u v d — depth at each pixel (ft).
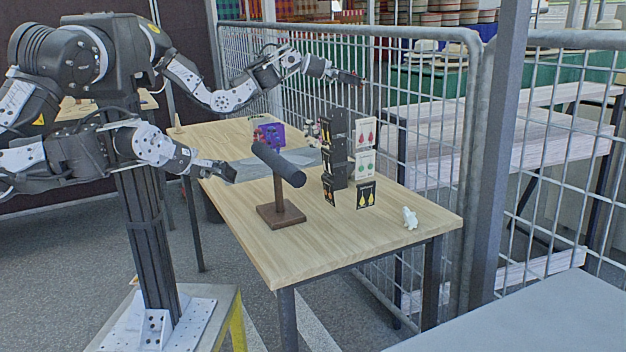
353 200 3.680
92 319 6.119
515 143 5.214
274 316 5.970
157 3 9.394
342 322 5.792
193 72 3.349
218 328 3.588
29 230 8.790
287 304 2.893
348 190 3.883
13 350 5.645
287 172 2.962
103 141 9.769
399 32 4.052
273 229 3.242
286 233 3.201
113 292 6.682
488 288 3.377
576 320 2.221
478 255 3.320
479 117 3.385
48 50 2.181
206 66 10.270
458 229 3.878
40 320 6.165
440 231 3.214
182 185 10.410
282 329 2.991
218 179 4.292
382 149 5.296
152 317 3.464
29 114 2.118
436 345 2.100
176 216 9.044
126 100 2.847
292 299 2.899
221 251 7.643
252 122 5.268
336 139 3.403
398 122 4.456
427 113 4.796
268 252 2.965
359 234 3.134
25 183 2.043
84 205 9.808
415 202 3.586
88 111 7.185
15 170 1.973
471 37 3.314
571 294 2.411
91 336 5.799
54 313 6.291
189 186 6.494
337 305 6.122
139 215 3.152
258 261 2.866
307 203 3.669
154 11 8.947
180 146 2.404
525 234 7.490
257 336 5.623
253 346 5.462
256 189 4.007
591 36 2.521
